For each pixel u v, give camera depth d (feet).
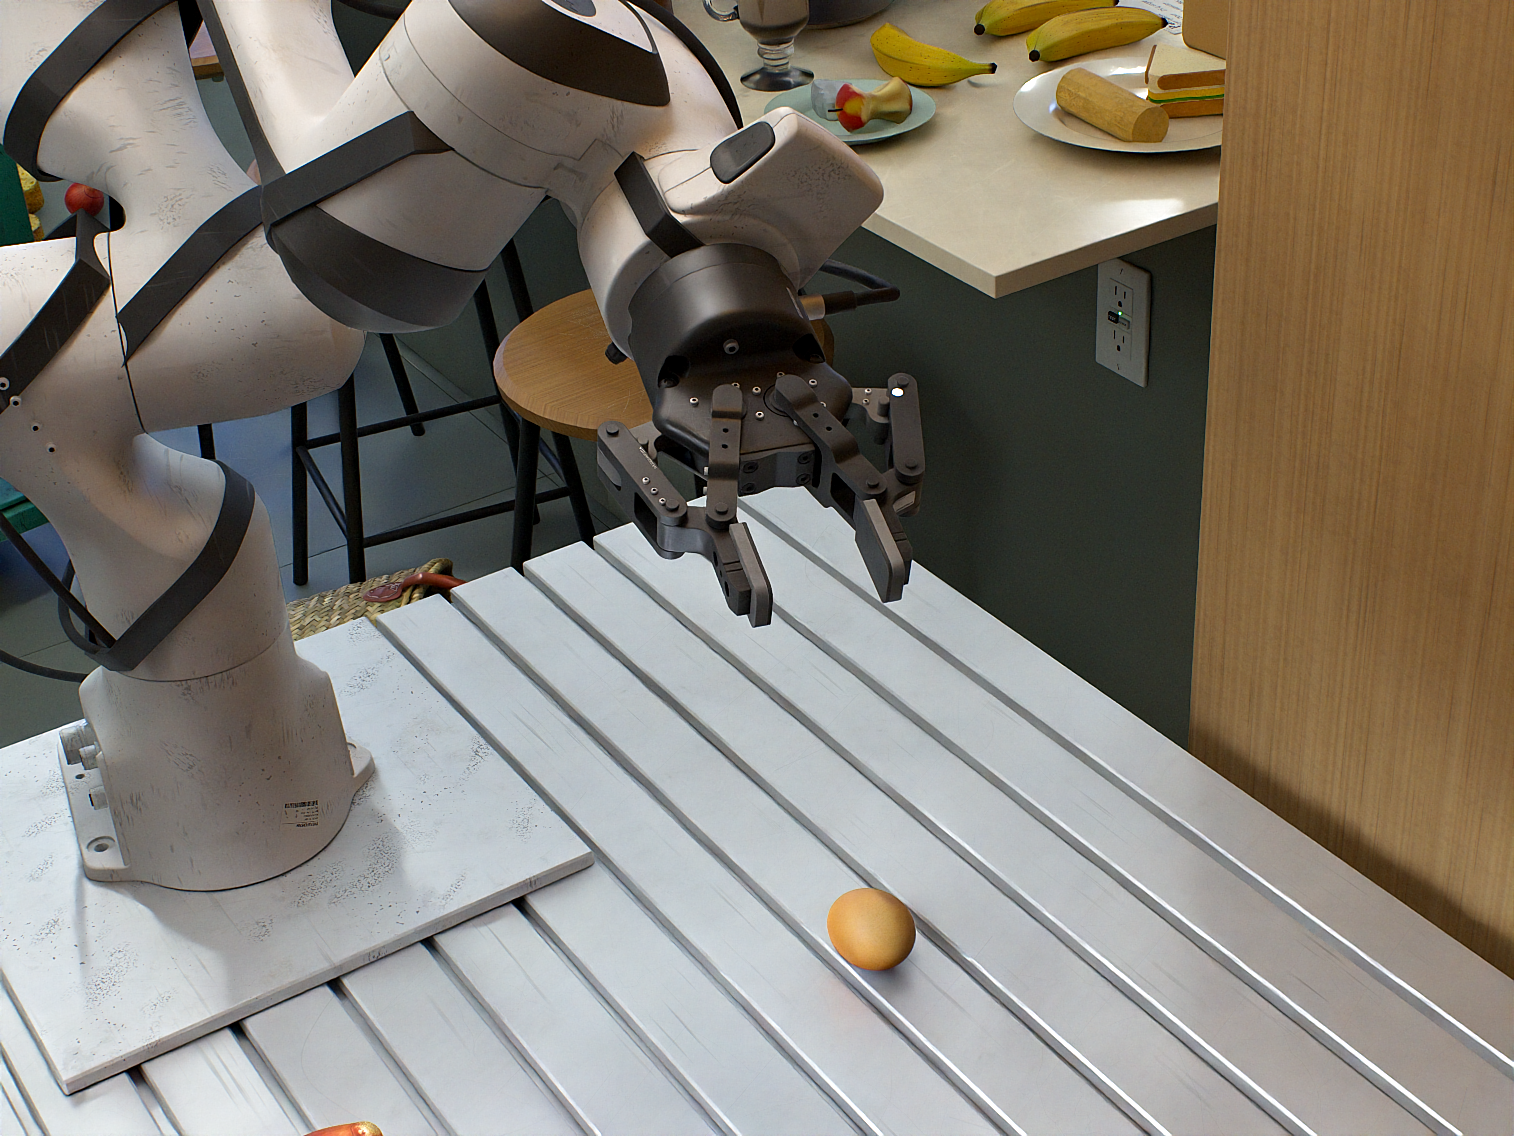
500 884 4.456
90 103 3.958
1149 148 6.184
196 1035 4.174
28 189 14.176
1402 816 4.647
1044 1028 4.101
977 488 7.982
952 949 4.302
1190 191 6.089
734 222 3.173
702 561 5.506
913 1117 3.924
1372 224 4.172
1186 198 6.051
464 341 11.710
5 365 3.894
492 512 9.432
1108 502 7.339
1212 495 4.819
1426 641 4.417
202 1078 4.096
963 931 4.323
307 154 3.304
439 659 5.205
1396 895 4.746
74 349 3.925
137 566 4.155
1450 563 4.292
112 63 3.978
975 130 6.543
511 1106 3.997
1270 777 4.972
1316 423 4.474
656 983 4.245
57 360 3.923
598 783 4.777
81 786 4.751
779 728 4.909
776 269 3.167
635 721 4.959
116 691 4.367
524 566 5.543
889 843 4.558
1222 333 4.621
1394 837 4.690
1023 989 4.180
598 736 4.949
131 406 4.001
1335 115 4.160
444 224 3.241
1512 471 4.084
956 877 4.458
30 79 3.947
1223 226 4.512
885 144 6.488
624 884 4.555
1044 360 7.386
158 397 4.001
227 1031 4.197
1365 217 4.181
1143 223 5.928
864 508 2.942
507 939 4.373
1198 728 5.135
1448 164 3.973
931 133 6.541
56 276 3.944
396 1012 4.216
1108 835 4.544
